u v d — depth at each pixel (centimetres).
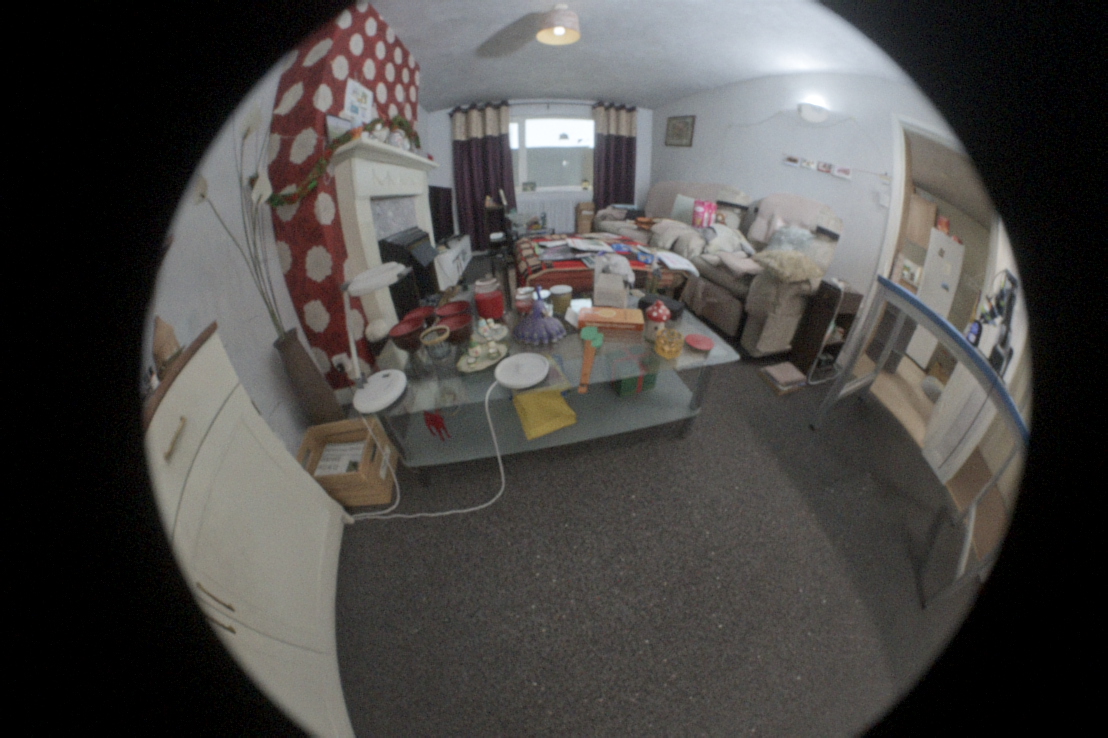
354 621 38.5
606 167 321.2
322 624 26.9
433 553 63.5
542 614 53.5
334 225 68.9
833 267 134.4
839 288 94.6
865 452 86.0
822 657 28.3
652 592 58.2
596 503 80.8
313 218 56.8
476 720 25.6
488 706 30.1
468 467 89.4
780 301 109.3
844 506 68.1
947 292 91.3
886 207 70.6
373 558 57.3
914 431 89.4
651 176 341.9
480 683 35.4
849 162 80.3
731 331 149.1
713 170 221.1
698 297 164.1
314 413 73.9
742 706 25.6
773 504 75.5
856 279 117.5
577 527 74.3
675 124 239.9
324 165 45.3
